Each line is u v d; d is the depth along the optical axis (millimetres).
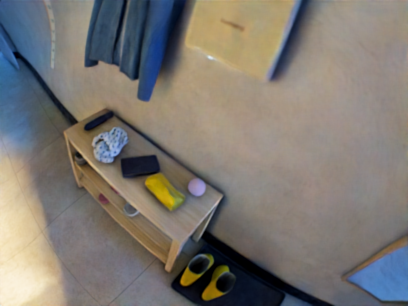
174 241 802
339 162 609
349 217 669
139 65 743
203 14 536
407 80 349
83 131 1009
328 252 802
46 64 1580
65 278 843
